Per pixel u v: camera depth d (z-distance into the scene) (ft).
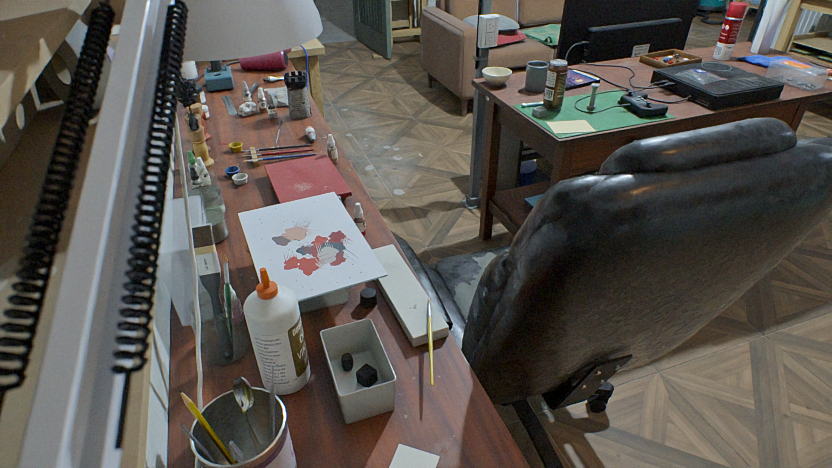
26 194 1.144
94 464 0.471
